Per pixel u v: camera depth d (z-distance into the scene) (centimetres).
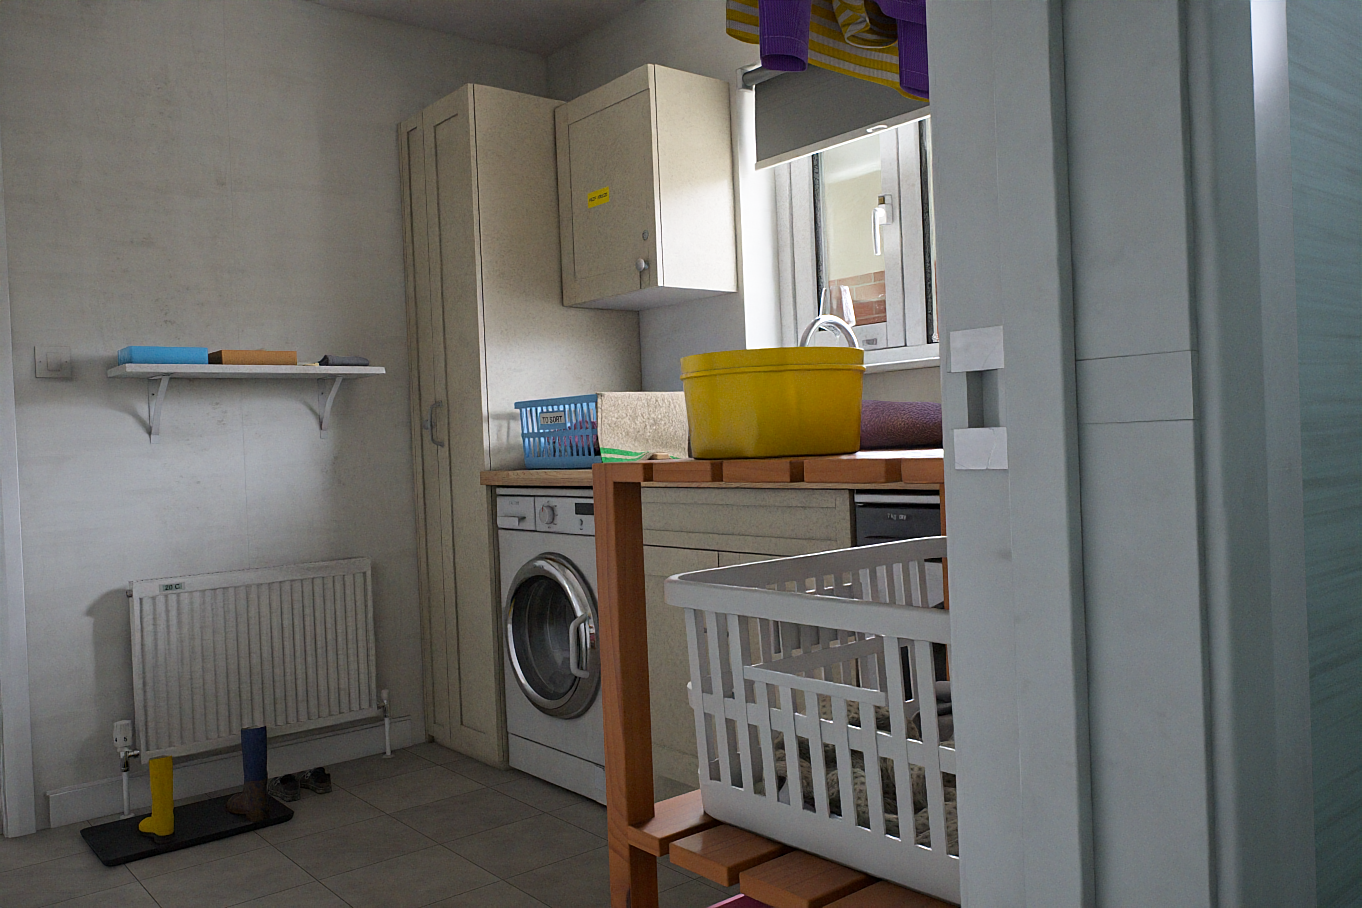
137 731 297.5
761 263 322.2
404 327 356.2
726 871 79.6
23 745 284.0
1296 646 46.5
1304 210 52.1
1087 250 47.5
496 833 270.3
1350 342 55.5
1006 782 51.8
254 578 315.3
